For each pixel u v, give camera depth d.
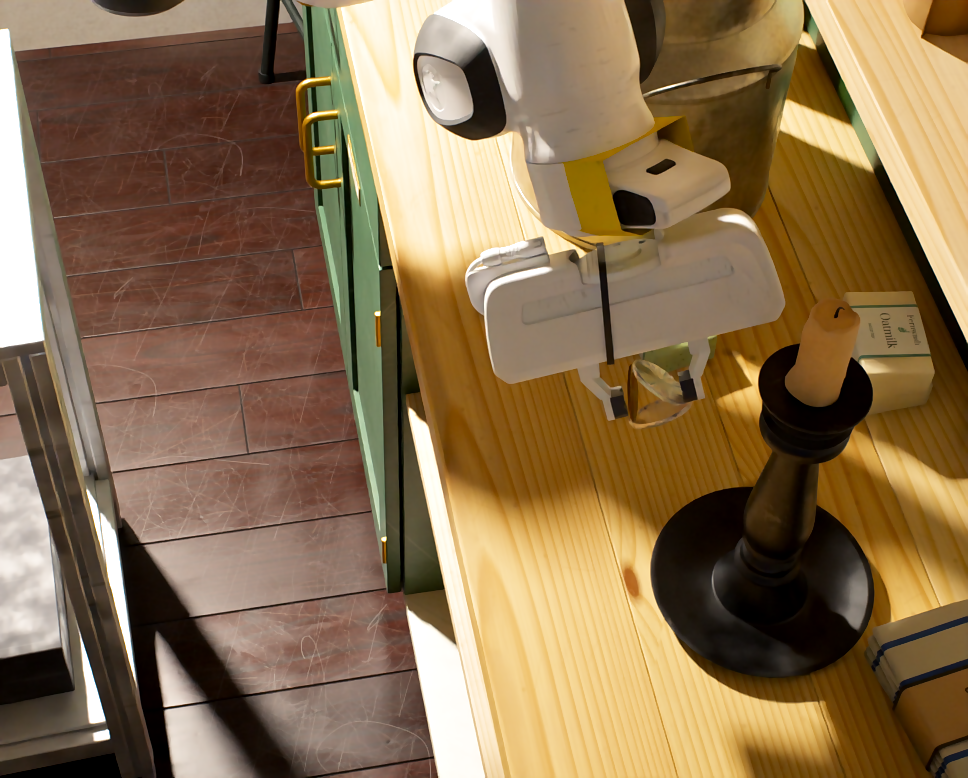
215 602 2.340
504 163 1.562
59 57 3.010
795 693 1.237
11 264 1.564
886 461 1.365
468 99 1.150
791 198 1.543
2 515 2.117
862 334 1.374
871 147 1.559
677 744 1.210
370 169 1.716
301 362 2.600
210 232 2.761
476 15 1.135
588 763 1.199
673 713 1.224
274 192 2.820
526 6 1.084
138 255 2.727
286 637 2.309
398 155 1.565
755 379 1.414
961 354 1.427
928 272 1.471
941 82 1.013
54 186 2.816
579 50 1.087
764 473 1.182
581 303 1.176
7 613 2.033
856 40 1.034
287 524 2.420
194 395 2.557
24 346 1.509
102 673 1.941
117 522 2.372
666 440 1.373
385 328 1.837
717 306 1.171
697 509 1.322
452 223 1.514
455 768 2.080
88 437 2.222
